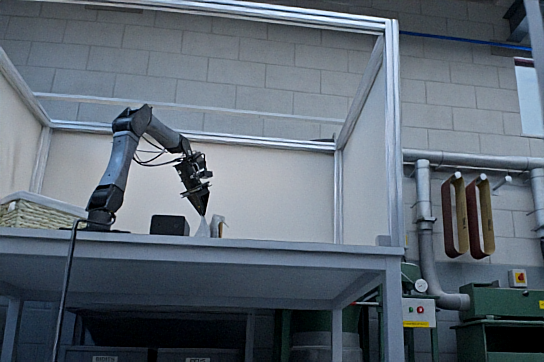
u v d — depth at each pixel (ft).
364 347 9.693
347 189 7.989
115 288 6.872
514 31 12.679
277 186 8.346
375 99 6.438
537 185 11.461
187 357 8.316
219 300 7.467
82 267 5.548
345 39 12.268
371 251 4.801
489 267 11.134
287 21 5.516
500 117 12.364
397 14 12.764
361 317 9.976
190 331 9.667
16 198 4.744
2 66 6.326
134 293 7.278
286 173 8.441
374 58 6.128
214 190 8.149
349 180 7.865
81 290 7.076
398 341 4.620
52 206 4.965
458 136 12.002
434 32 12.790
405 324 8.470
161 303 7.324
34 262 5.339
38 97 7.283
